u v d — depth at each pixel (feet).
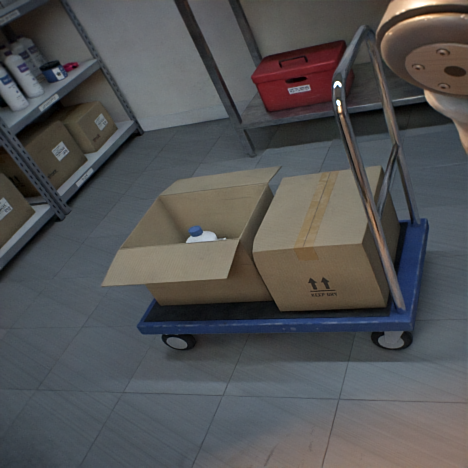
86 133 10.503
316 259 4.812
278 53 9.210
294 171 8.649
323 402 5.115
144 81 10.987
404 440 4.596
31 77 9.537
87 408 5.890
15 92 9.176
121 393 5.924
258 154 9.456
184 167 9.864
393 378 5.108
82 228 9.125
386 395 4.986
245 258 5.223
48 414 5.982
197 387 5.690
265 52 10.018
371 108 8.296
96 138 10.748
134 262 5.294
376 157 8.291
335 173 5.550
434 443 4.502
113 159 11.063
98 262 8.151
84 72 10.315
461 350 5.142
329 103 8.678
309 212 5.133
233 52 10.152
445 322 5.454
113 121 11.285
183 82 10.812
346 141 3.848
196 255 5.086
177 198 6.110
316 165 8.604
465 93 1.172
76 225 9.269
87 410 5.867
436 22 1.008
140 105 11.404
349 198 5.133
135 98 11.311
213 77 8.515
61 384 6.301
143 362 6.206
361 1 9.051
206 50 8.240
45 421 5.912
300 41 9.736
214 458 4.970
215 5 9.620
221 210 6.100
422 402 4.828
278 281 5.114
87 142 10.592
